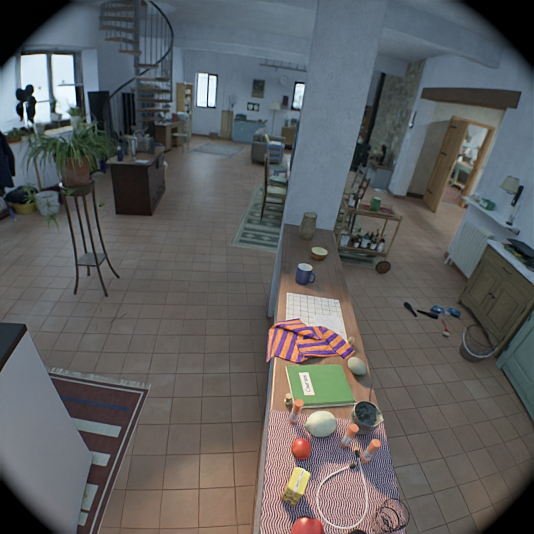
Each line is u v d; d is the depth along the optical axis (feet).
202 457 5.433
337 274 5.580
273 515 2.209
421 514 4.860
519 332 7.782
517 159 10.314
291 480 2.172
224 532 4.397
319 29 5.153
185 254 11.690
